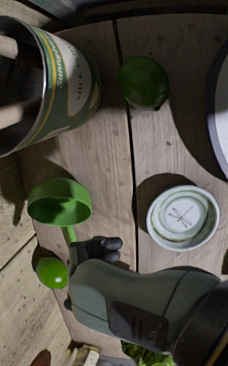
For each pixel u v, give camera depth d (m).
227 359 0.051
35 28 0.137
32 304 0.341
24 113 0.146
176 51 0.219
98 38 0.242
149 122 0.256
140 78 0.195
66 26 0.505
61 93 0.159
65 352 0.434
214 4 0.304
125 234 0.312
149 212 0.265
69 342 0.462
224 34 0.189
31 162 0.326
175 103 0.239
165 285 0.103
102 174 0.295
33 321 0.335
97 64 0.250
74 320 0.428
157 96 0.200
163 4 0.344
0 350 0.236
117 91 0.257
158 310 0.096
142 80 0.195
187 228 0.270
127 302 0.110
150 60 0.197
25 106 0.148
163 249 0.300
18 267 0.321
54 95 0.150
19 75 0.273
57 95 0.154
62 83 0.156
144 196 0.286
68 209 0.324
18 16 0.314
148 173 0.276
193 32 0.203
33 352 0.313
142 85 0.196
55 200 0.315
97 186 0.303
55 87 0.148
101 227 0.321
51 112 0.158
